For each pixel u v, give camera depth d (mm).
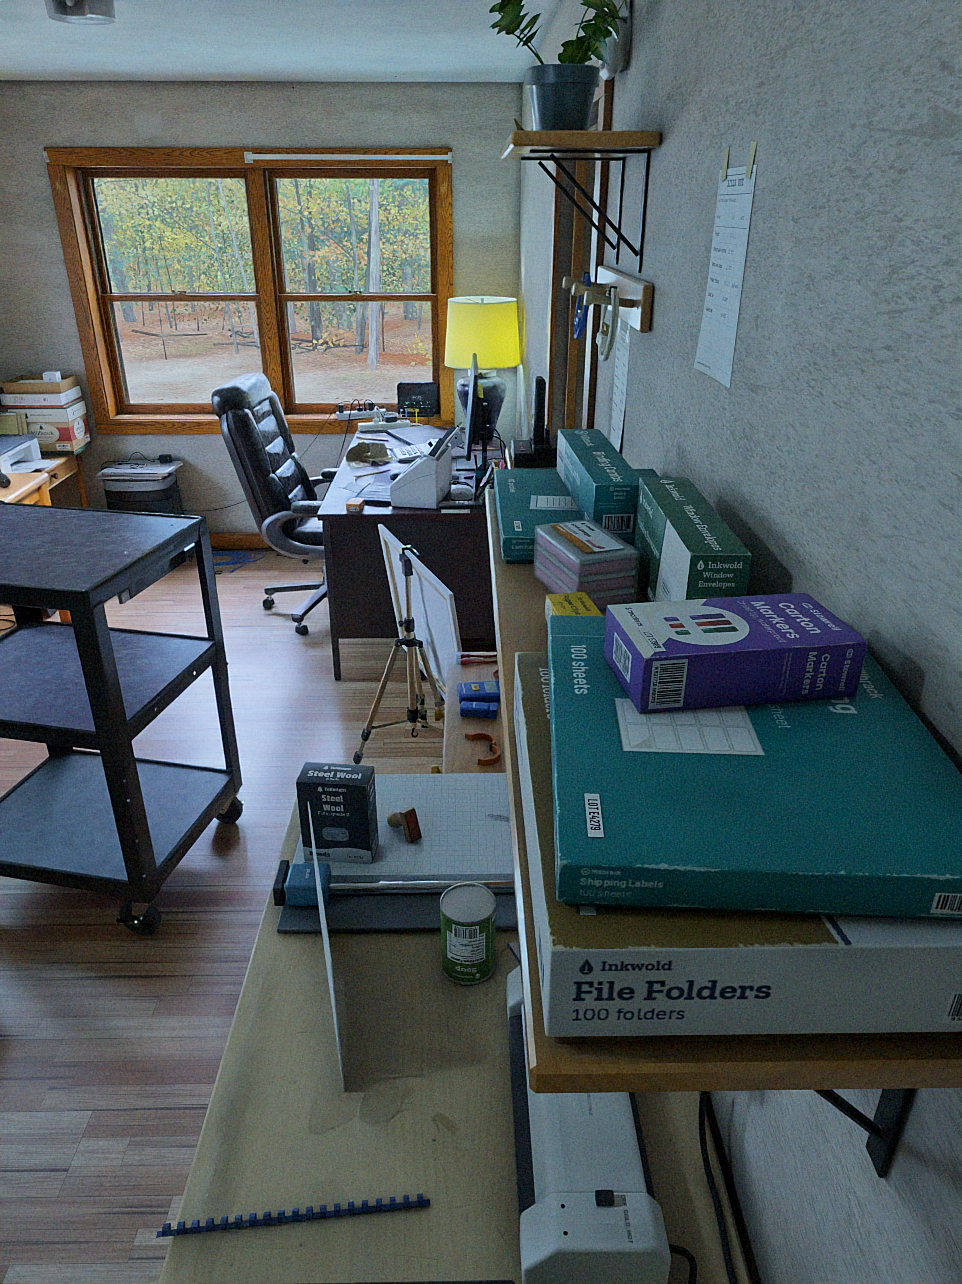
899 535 592
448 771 1729
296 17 2829
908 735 523
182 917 2552
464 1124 1010
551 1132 927
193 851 2813
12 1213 1801
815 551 734
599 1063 437
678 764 496
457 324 4274
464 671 2102
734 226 946
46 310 4705
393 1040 1111
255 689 3759
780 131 809
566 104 1411
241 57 3586
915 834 440
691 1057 440
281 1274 868
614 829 444
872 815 454
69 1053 2141
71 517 2497
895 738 520
